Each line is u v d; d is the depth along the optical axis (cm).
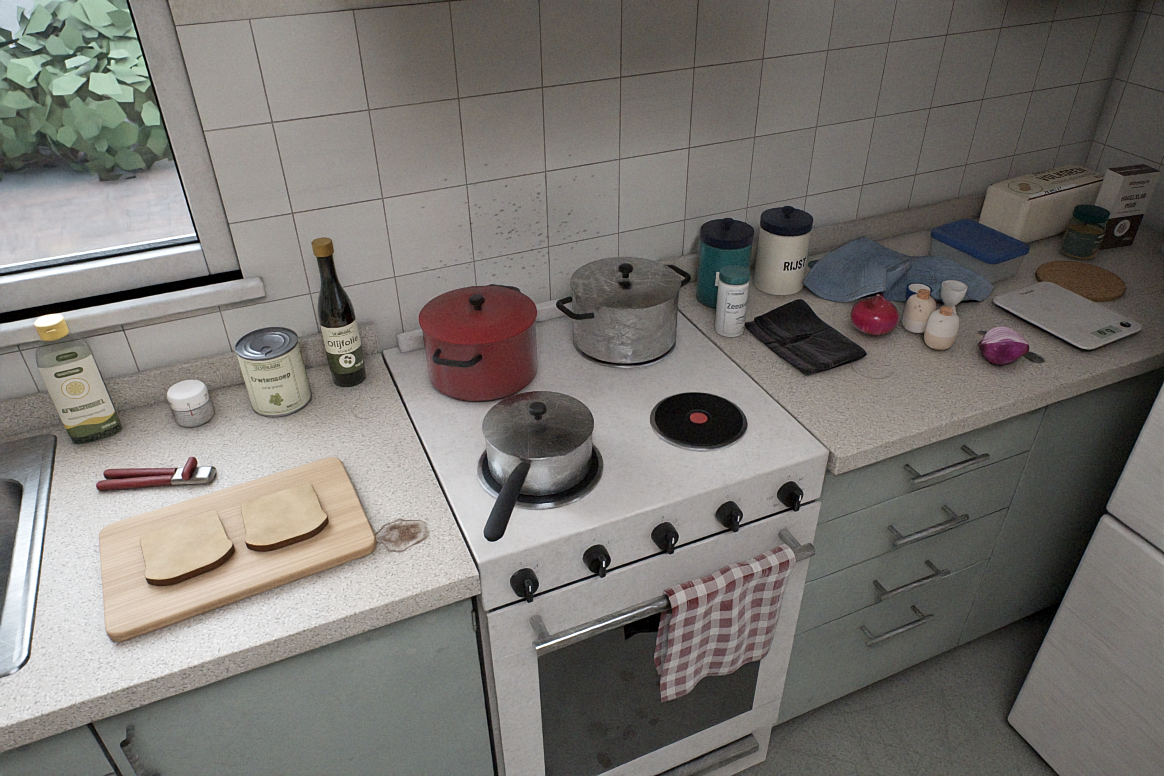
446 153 144.4
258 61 125.3
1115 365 151.8
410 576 111.9
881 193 190.4
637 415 140.5
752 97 163.3
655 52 150.3
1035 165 206.3
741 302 156.9
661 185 165.4
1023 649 210.9
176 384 138.7
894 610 174.0
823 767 185.7
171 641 103.6
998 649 211.0
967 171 197.8
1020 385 146.9
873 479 145.7
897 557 163.1
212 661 101.5
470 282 159.5
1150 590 148.1
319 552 113.5
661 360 154.1
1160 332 161.0
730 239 161.6
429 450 133.4
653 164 162.2
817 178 180.5
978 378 148.8
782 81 164.2
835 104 172.2
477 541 116.8
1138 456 144.0
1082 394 159.2
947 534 166.3
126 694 98.8
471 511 121.8
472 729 136.5
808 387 147.0
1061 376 149.1
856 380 148.7
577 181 157.5
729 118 163.7
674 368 152.0
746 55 158.0
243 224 136.8
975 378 148.8
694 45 152.6
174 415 138.4
